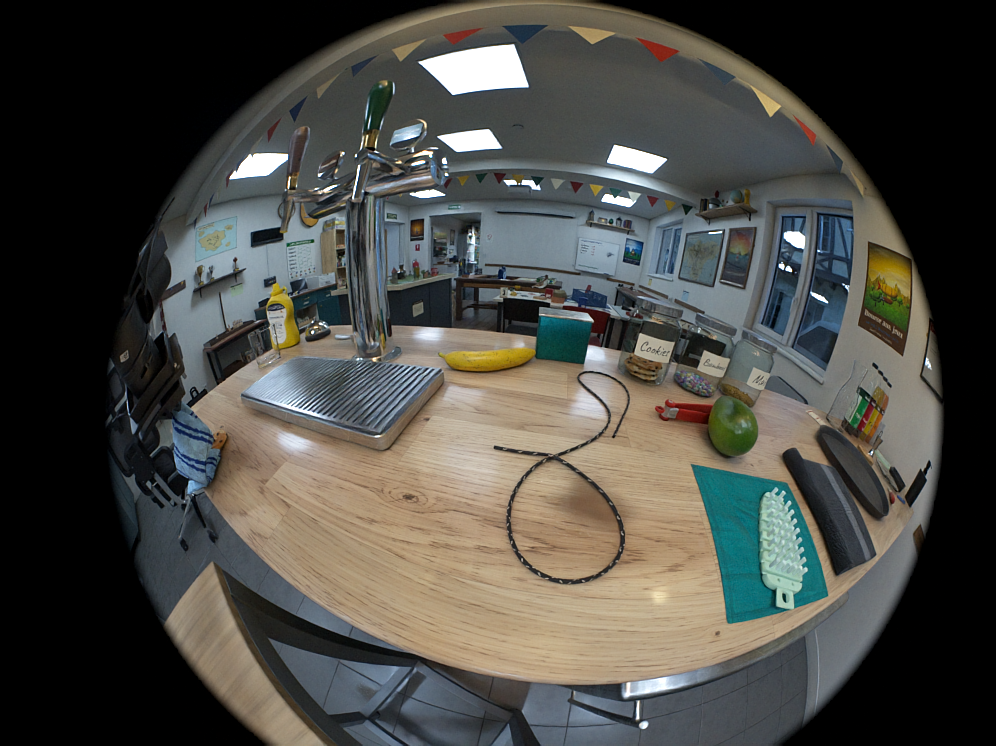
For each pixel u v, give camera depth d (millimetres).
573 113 1031
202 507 681
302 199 200
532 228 4752
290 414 246
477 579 154
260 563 670
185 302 749
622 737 335
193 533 498
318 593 115
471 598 142
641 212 3813
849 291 474
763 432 345
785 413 432
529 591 150
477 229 8459
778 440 327
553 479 240
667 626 122
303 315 2905
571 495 224
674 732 286
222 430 202
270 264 1939
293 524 153
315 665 417
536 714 466
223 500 135
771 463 273
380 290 365
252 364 412
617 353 568
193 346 1068
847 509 158
